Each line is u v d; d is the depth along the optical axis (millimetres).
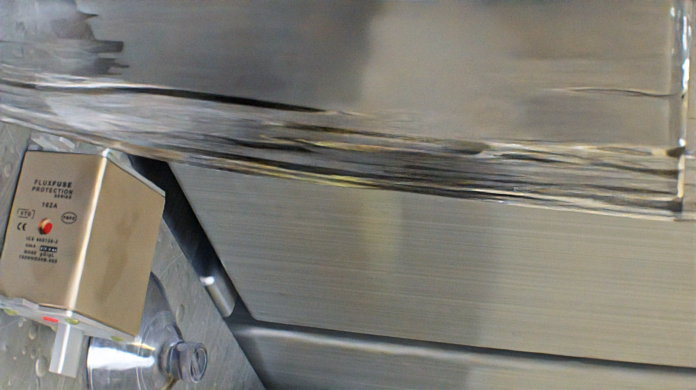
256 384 511
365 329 466
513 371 457
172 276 421
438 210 380
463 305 429
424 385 489
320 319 469
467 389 481
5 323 316
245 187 398
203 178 400
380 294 438
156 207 344
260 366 516
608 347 429
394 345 471
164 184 434
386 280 428
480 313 431
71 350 323
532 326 430
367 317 457
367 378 497
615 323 412
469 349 462
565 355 450
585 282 394
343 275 433
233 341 482
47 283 303
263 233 422
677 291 384
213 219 423
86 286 306
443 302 431
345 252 418
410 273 419
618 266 380
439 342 467
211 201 412
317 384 517
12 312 312
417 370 478
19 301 292
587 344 431
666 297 389
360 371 493
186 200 454
